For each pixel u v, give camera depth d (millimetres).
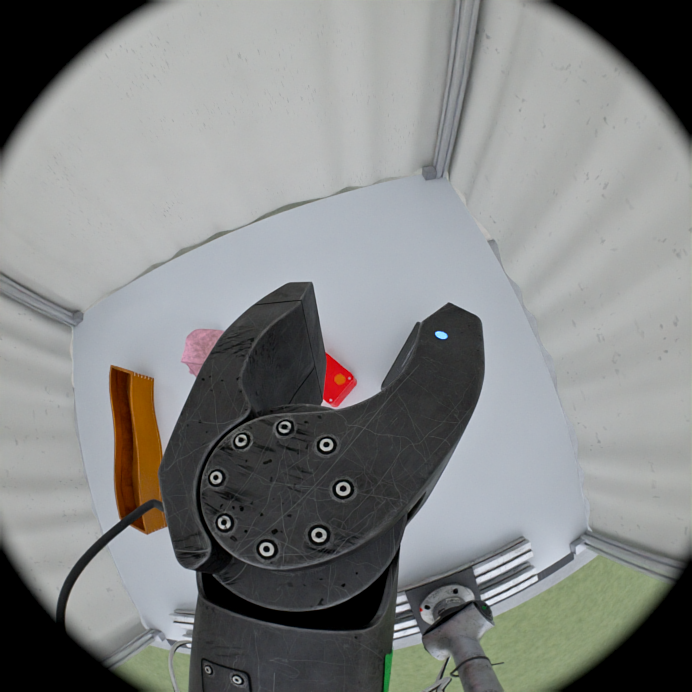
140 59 213
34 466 401
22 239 355
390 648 59
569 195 342
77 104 212
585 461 480
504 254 609
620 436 378
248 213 671
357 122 510
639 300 284
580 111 234
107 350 653
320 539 59
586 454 479
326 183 660
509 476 520
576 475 501
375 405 83
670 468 236
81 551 424
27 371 464
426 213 673
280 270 661
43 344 551
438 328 109
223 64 301
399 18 281
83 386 635
